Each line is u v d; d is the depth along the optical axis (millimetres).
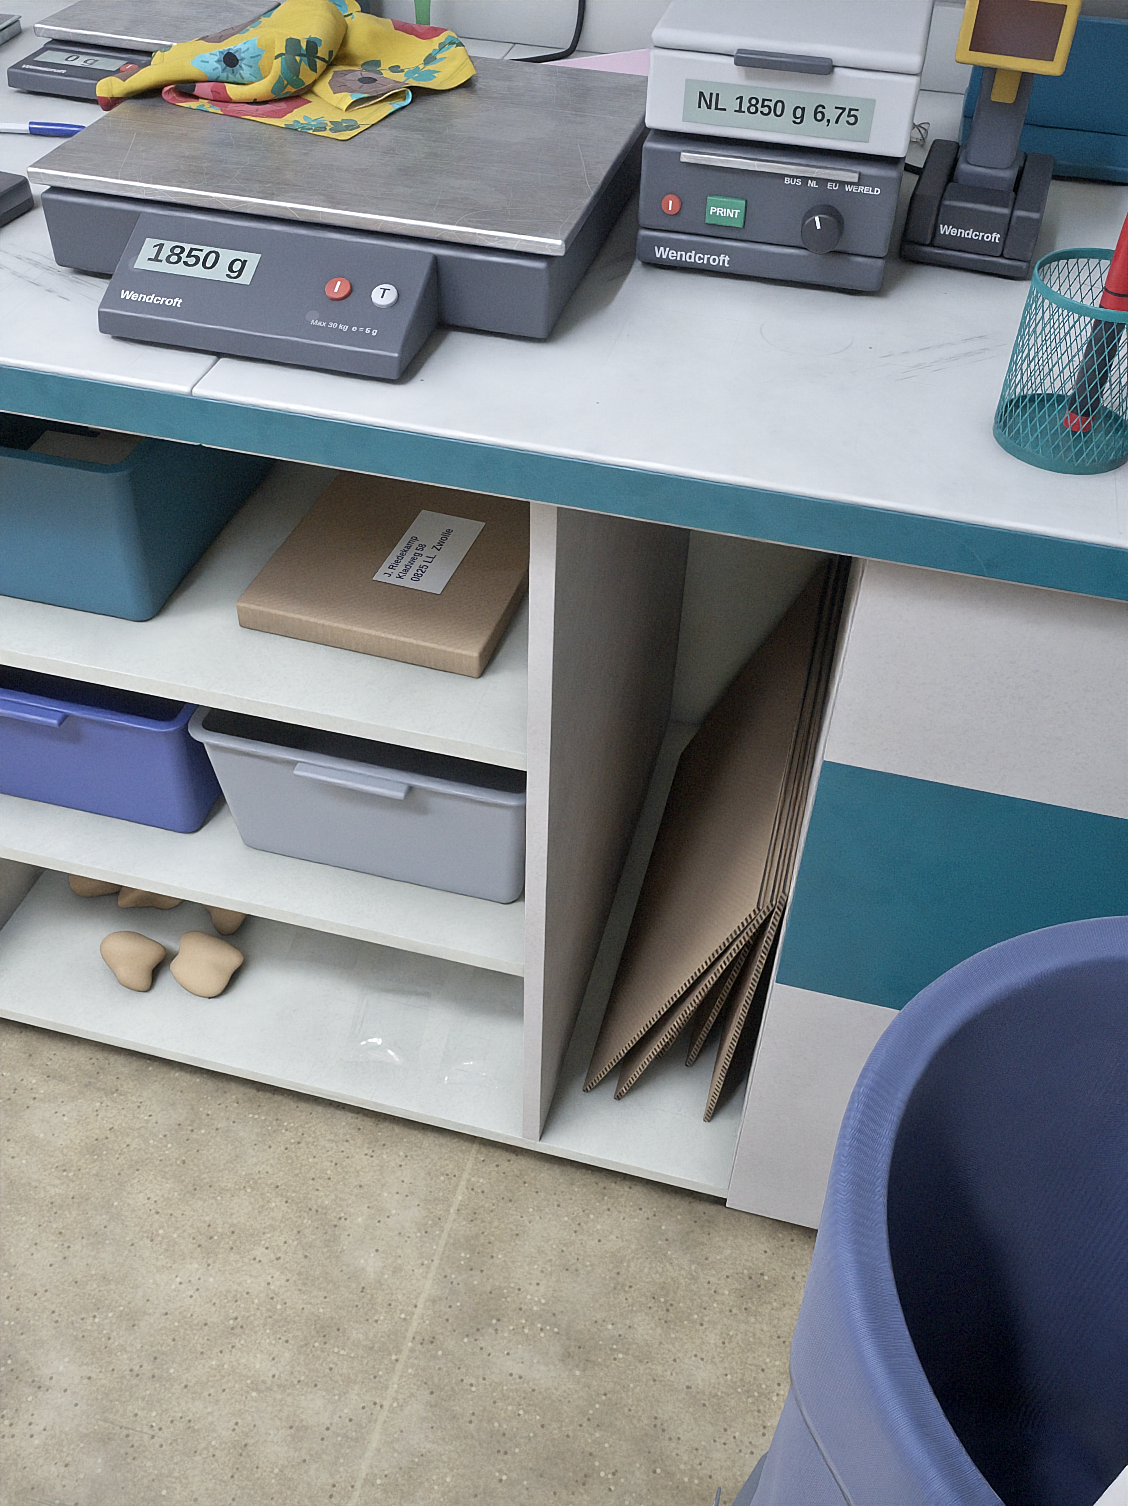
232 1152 1475
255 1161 1468
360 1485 1238
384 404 817
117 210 883
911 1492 568
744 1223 1432
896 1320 606
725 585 1684
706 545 1652
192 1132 1490
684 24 864
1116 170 1089
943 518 754
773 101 867
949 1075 771
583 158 923
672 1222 1431
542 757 1017
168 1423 1272
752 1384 1313
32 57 1186
